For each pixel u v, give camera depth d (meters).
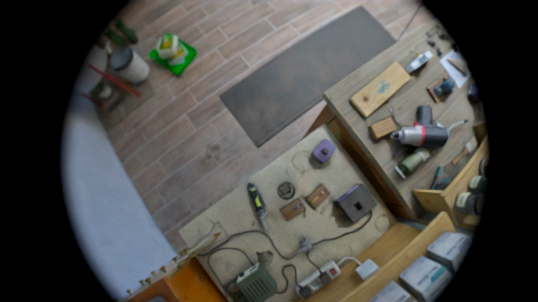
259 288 0.716
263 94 1.701
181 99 1.705
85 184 1.122
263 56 1.742
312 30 1.770
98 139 1.517
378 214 0.818
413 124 0.756
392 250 0.678
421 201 0.706
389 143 0.748
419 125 0.698
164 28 1.785
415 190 0.709
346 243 0.807
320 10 1.795
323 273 0.740
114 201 1.302
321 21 1.781
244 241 0.810
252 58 1.741
